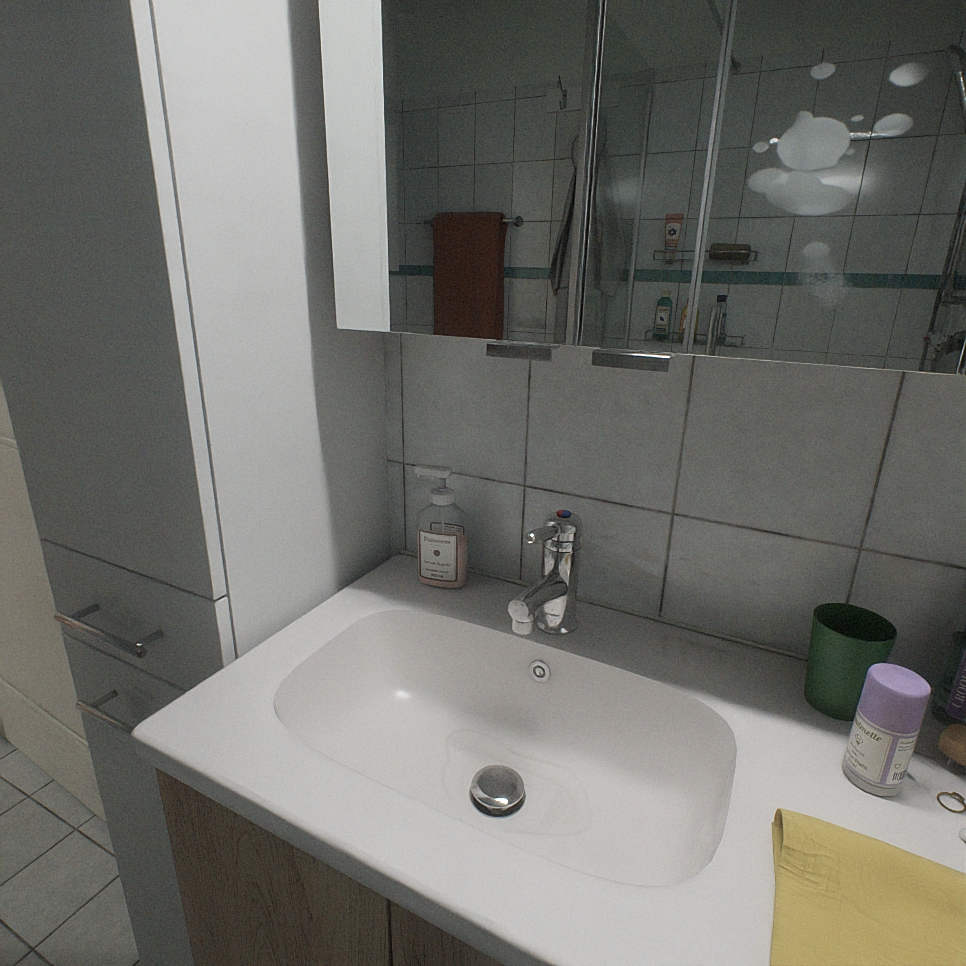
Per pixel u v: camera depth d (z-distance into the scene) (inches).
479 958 17.91
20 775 62.72
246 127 24.16
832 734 23.71
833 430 25.25
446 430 34.14
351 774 21.38
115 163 22.01
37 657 56.14
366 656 31.54
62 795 60.48
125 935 48.00
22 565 51.99
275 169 25.76
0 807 59.00
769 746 23.04
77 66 21.53
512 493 33.30
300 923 22.23
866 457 24.97
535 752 29.14
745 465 27.26
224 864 23.69
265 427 27.67
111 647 32.38
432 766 28.39
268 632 30.09
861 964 15.53
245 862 22.86
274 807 20.01
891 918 16.60
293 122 26.18
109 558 29.92
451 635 31.62
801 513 26.74
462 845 18.80
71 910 49.76
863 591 26.46
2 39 22.94
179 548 26.92
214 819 23.04
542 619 30.10
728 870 18.20
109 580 30.51
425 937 18.87
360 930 20.49
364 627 31.32
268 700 25.00
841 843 17.93
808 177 18.25
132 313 23.91
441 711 31.57
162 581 28.63
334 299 30.28
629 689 27.59
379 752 28.91
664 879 22.75
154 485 26.46
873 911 16.73
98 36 20.67
